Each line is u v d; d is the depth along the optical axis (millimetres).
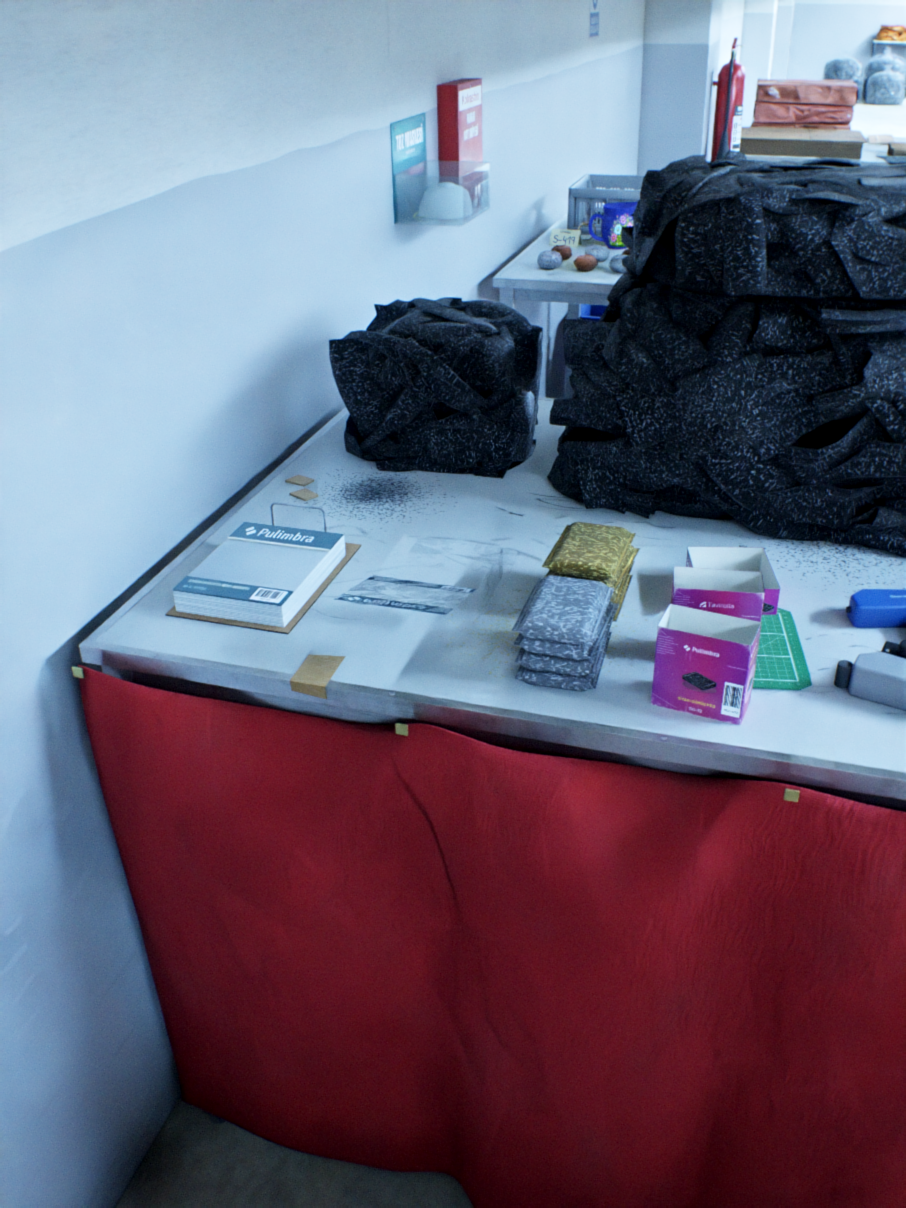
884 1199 1280
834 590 1393
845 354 1391
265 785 1288
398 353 1705
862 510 1479
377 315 1925
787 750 1108
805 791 1072
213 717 1284
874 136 6542
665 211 1445
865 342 1393
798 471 1461
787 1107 1275
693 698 1156
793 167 1521
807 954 1151
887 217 1350
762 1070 1274
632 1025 1251
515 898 1209
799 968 1166
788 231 1363
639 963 1193
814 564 1455
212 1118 1788
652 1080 1300
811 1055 1212
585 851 1168
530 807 1169
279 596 1336
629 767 1166
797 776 1096
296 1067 1530
